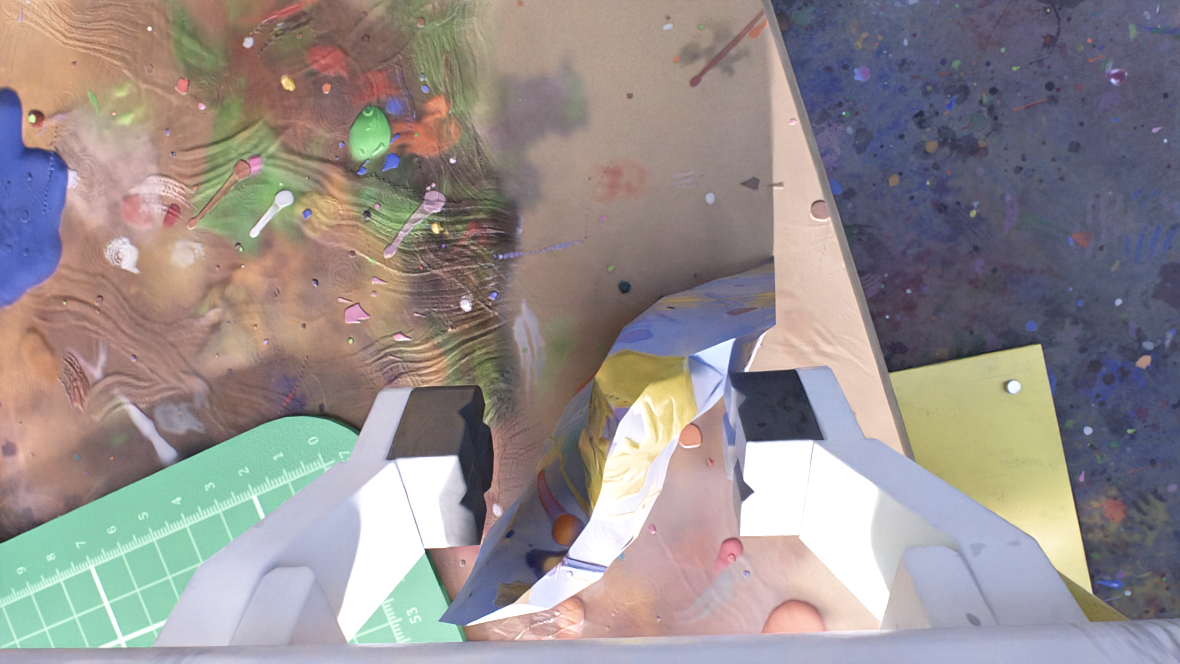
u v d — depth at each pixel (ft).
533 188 0.491
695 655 0.168
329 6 0.510
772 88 0.465
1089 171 2.959
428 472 0.283
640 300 0.482
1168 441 2.941
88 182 0.544
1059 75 2.965
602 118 0.482
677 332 0.307
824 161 3.121
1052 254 2.990
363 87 0.508
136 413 0.543
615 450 0.268
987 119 3.014
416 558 0.305
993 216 3.022
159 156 0.534
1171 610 2.957
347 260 0.513
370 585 0.282
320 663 0.175
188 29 0.528
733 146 0.470
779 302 0.468
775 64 0.464
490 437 0.344
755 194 0.469
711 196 0.473
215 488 0.525
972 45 3.014
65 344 0.551
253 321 0.526
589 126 0.484
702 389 0.296
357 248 0.512
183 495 0.530
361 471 0.272
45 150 0.549
